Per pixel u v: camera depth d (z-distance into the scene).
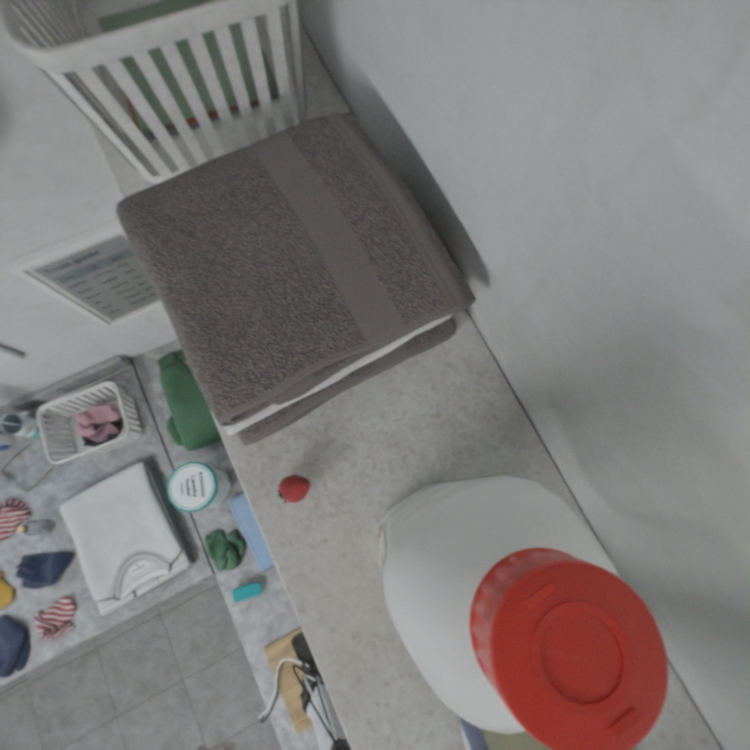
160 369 1.338
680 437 0.230
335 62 0.456
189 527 1.248
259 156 0.349
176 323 0.319
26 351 1.097
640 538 0.314
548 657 0.103
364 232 0.332
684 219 0.173
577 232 0.233
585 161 0.206
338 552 0.374
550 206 0.243
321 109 0.474
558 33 0.190
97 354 1.250
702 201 0.164
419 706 0.350
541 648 0.103
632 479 0.290
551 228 0.251
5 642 1.166
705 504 0.236
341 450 0.393
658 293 0.201
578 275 0.248
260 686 1.162
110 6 0.496
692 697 0.353
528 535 0.136
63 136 0.681
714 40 0.140
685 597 0.295
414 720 0.347
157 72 0.340
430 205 0.395
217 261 0.326
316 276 0.323
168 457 1.296
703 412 0.208
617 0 0.161
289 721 1.145
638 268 0.205
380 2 0.317
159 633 2.006
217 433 1.268
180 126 0.392
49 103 0.634
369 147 0.356
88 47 0.306
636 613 0.105
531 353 0.343
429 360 0.412
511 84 0.229
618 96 0.176
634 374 0.241
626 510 0.315
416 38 0.294
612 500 0.327
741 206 0.152
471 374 0.410
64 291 0.948
